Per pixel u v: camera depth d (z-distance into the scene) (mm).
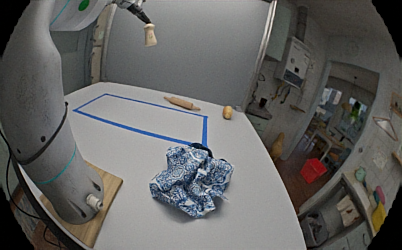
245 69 765
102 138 322
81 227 86
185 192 244
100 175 206
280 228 186
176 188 231
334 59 905
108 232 117
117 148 313
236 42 683
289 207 245
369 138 371
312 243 390
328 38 913
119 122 424
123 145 332
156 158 332
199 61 760
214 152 422
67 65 997
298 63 1074
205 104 840
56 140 75
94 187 161
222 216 220
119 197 194
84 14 71
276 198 278
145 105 610
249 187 309
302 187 1367
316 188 1335
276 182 338
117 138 348
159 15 601
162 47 718
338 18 397
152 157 331
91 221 110
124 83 841
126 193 210
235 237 174
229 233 183
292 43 976
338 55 807
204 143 454
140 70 794
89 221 107
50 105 62
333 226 407
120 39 670
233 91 845
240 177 340
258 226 198
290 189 1329
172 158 306
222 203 252
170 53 738
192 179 259
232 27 634
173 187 236
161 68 789
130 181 241
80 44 1081
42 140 52
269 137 1839
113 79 823
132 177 252
